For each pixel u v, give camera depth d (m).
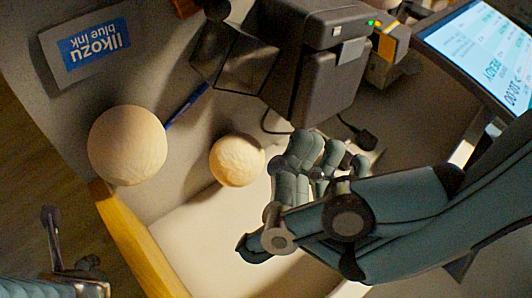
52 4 0.211
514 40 0.543
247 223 0.565
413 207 0.101
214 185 0.622
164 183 0.508
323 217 0.117
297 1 0.355
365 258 0.114
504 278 2.159
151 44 0.323
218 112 0.488
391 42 0.416
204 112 0.465
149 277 0.330
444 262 0.108
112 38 0.266
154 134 0.317
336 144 0.202
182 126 0.451
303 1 0.358
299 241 0.126
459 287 2.201
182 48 0.358
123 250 0.343
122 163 0.293
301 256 0.519
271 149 0.679
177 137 0.459
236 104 0.506
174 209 0.586
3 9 0.176
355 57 0.396
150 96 0.372
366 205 0.110
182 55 0.365
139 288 2.361
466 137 0.459
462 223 0.091
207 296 0.473
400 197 0.105
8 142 0.848
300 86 0.397
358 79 0.460
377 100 0.779
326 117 0.467
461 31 0.516
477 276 2.236
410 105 0.766
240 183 0.500
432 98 0.787
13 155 0.892
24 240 1.145
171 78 0.378
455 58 0.448
